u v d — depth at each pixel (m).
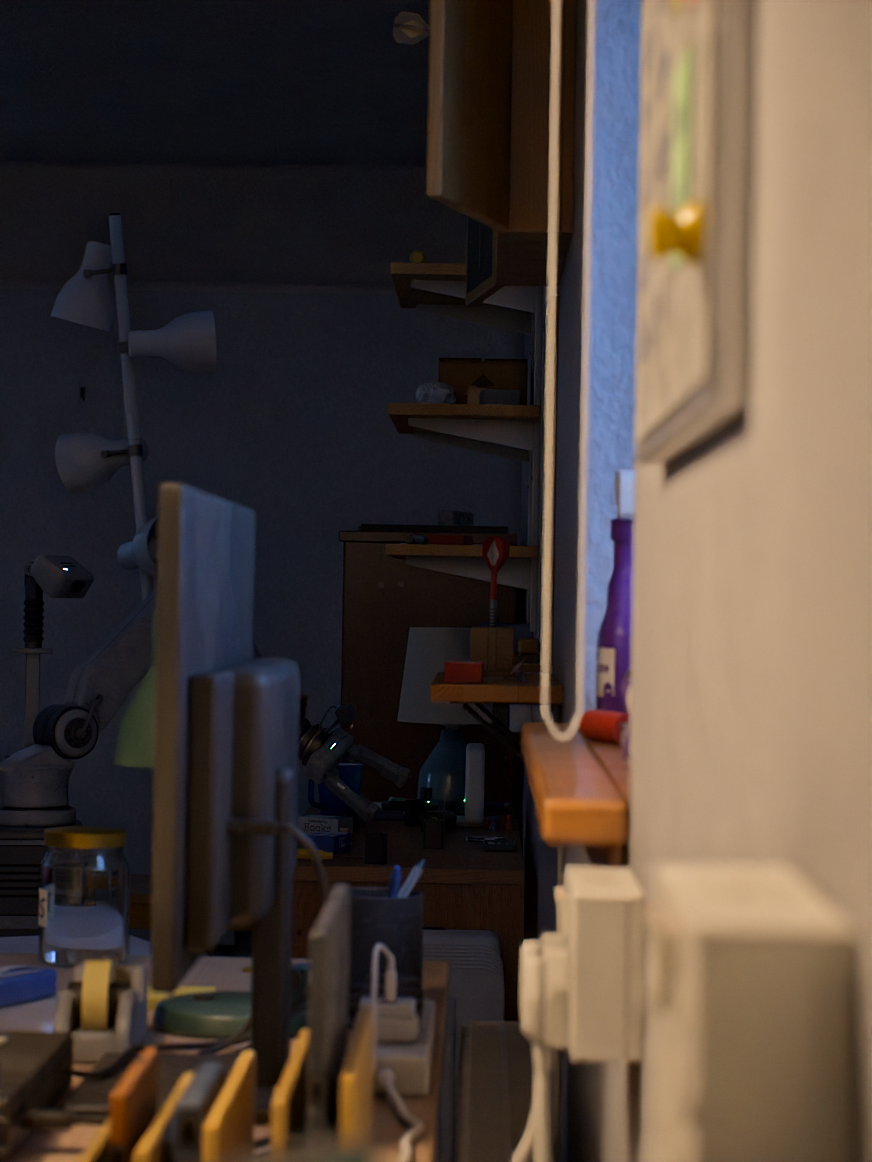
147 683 2.303
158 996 2.403
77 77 5.326
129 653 4.254
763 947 0.638
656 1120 0.766
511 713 4.867
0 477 6.709
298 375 6.700
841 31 0.701
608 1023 1.457
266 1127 1.880
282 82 5.342
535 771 1.908
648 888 1.437
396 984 2.188
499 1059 2.412
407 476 6.695
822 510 0.724
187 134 5.976
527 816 5.100
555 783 1.749
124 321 5.762
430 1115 1.933
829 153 0.722
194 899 1.767
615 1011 1.457
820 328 0.735
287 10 4.676
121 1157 1.518
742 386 0.926
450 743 5.147
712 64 0.937
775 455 0.843
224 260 6.636
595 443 2.541
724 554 1.016
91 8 4.687
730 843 0.972
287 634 6.698
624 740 1.895
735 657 0.965
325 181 6.424
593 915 1.457
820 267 0.737
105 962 2.155
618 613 2.382
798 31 0.800
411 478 6.695
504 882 4.066
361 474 6.697
